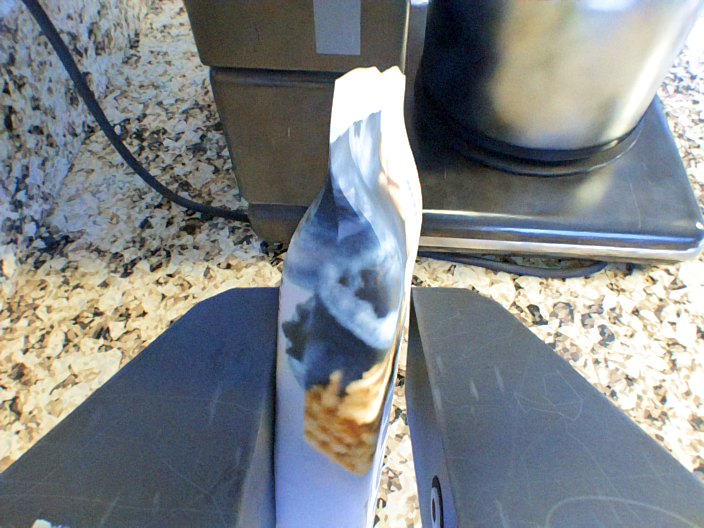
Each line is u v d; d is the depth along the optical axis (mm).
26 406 261
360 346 68
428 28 287
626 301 297
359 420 72
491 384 75
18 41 288
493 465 62
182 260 309
